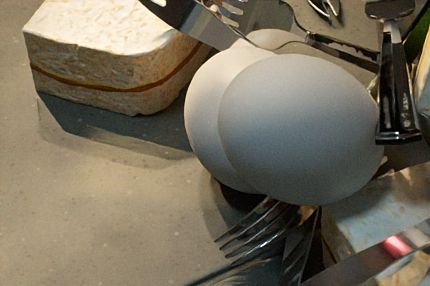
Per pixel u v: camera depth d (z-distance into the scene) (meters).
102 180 0.633
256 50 0.609
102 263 0.596
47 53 0.657
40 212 0.621
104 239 0.606
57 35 0.648
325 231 0.566
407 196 0.557
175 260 0.594
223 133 0.537
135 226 0.611
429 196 0.556
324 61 0.542
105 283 0.587
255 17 0.637
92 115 0.667
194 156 0.641
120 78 0.647
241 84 0.532
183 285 0.584
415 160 0.577
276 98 0.521
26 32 0.653
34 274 0.593
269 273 0.585
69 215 0.618
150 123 0.660
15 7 0.734
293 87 0.523
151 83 0.649
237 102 0.528
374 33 0.700
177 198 0.622
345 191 0.542
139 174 0.635
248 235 0.582
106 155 0.645
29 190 0.631
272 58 0.539
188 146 0.647
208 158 0.596
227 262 0.592
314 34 0.633
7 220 0.618
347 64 0.683
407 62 0.624
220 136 0.541
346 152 0.527
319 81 0.527
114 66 0.643
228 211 0.614
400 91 0.562
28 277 0.592
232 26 0.641
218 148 0.588
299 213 0.591
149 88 0.651
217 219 0.611
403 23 0.704
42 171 0.640
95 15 0.658
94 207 0.621
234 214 0.612
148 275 0.589
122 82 0.648
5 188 0.633
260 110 0.522
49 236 0.609
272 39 0.637
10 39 0.714
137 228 0.610
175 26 0.644
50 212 0.620
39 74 0.672
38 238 0.609
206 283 0.586
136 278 0.588
